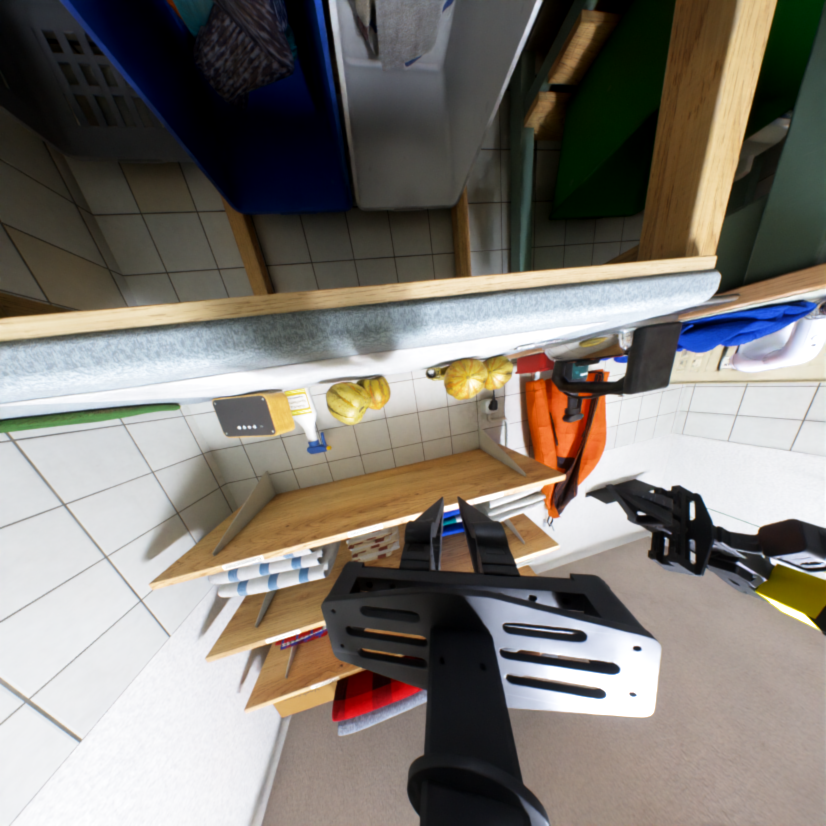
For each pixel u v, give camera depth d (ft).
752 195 2.459
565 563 4.063
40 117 1.296
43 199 1.379
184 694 1.613
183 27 1.210
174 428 1.930
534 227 2.298
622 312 0.600
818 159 0.725
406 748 2.302
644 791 1.878
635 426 3.433
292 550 1.567
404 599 0.272
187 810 1.498
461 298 0.483
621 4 1.556
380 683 1.993
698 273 0.593
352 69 1.451
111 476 1.444
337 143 1.351
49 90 1.303
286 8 1.204
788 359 1.321
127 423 1.590
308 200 1.634
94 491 1.351
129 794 1.251
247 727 2.067
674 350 0.977
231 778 1.830
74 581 1.203
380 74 1.486
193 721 1.637
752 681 2.368
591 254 2.506
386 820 1.937
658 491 1.100
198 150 1.237
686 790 1.854
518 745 2.208
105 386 0.444
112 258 1.704
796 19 1.254
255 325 0.414
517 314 0.516
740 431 2.970
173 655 1.593
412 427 2.653
